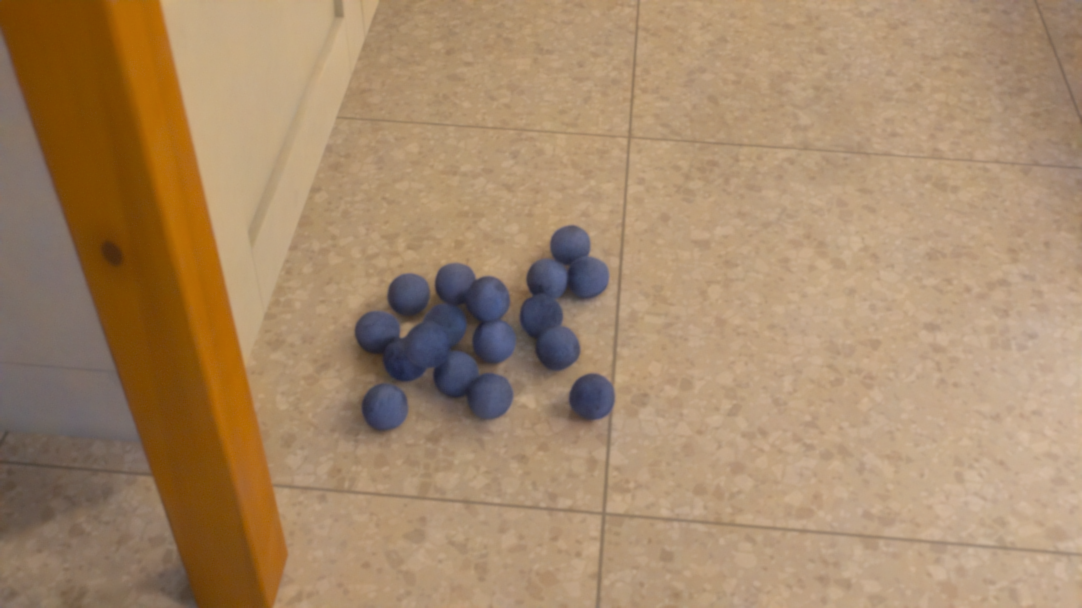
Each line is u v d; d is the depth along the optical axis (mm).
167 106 486
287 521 758
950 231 966
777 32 1174
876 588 730
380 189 993
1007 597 726
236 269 718
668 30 1174
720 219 973
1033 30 1184
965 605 722
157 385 568
